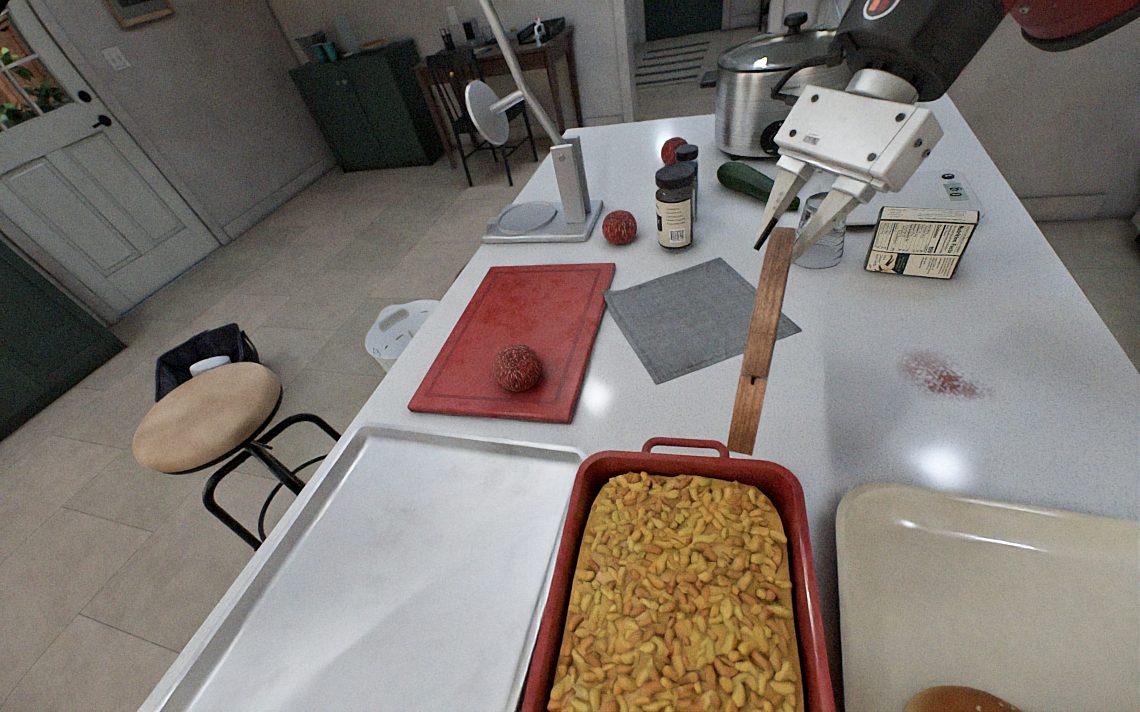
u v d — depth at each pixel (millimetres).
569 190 901
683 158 886
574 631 391
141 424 1185
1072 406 497
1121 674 342
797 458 514
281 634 483
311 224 3729
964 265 675
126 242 3184
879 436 513
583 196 950
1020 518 416
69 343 2623
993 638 371
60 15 2784
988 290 633
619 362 671
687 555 406
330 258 3223
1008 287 630
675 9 5505
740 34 5230
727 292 732
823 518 463
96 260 3041
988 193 783
